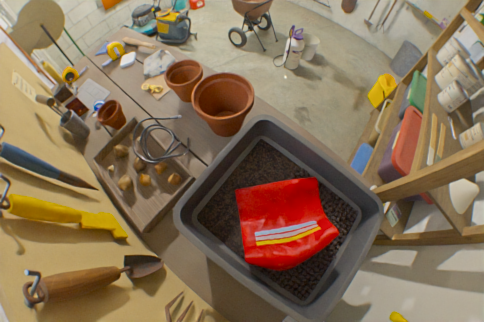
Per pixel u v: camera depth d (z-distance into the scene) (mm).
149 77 611
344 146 1495
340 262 339
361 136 1424
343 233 371
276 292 317
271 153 423
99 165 471
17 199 120
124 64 623
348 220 379
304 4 2250
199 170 501
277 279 343
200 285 412
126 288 230
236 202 389
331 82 1727
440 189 413
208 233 369
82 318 121
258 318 388
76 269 171
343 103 1644
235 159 410
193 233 313
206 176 341
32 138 261
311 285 337
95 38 1698
